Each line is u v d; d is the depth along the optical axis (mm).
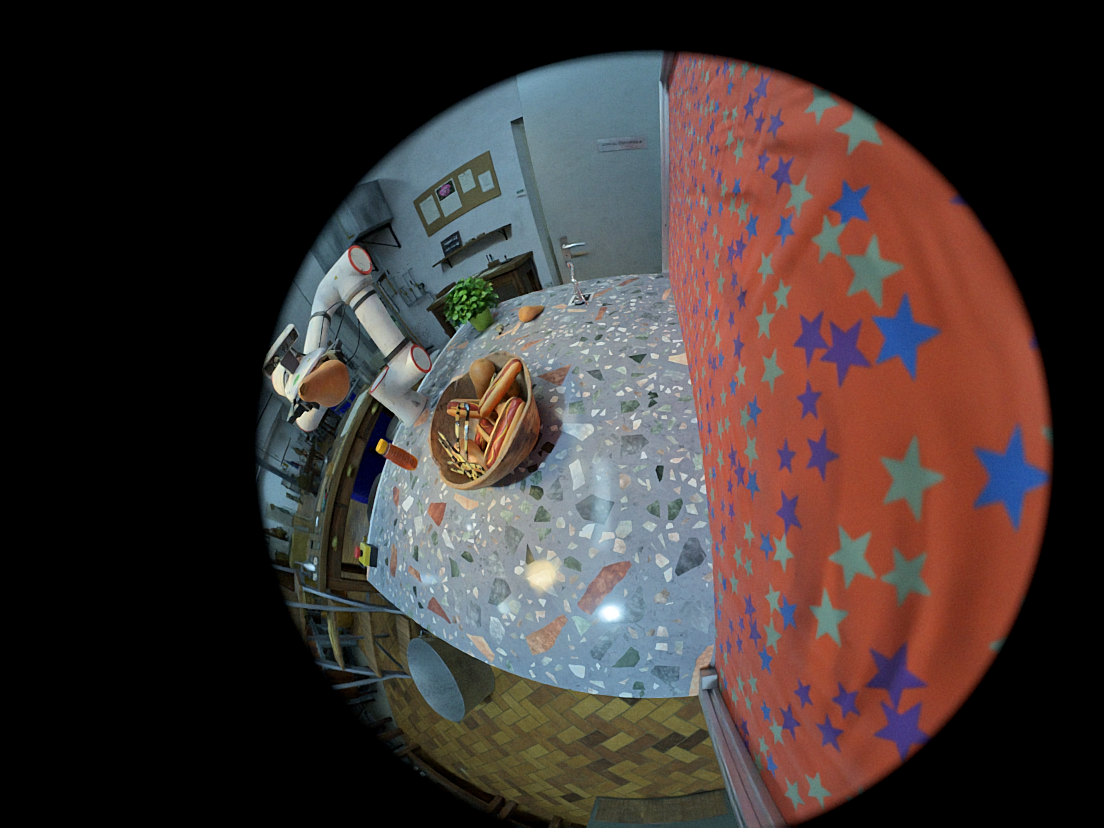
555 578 313
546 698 652
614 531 351
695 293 346
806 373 99
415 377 409
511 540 339
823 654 60
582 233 712
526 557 327
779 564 128
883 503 52
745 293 154
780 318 113
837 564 72
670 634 273
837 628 59
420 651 471
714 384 295
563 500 376
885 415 51
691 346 447
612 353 545
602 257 863
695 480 388
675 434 430
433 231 677
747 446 194
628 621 284
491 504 369
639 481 390
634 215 672
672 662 249
